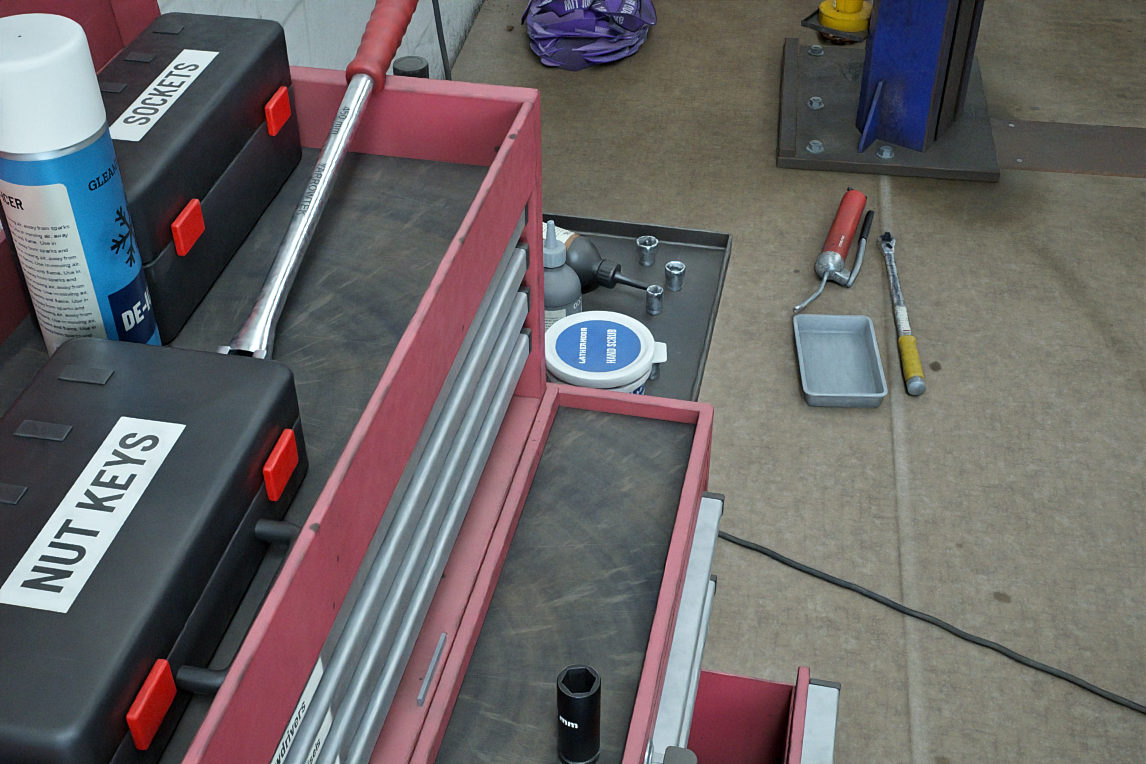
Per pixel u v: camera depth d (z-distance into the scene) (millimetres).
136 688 599
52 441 695
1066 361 2727
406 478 829
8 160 714
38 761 562
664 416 1217
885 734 2029
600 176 3301
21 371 866
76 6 1025
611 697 979
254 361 746
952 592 2248
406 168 1062
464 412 950
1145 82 3673
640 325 1309
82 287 765
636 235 1641
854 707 2068
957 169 3262
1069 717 2052
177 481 671
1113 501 2414
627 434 1202
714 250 1623
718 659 2141
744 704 1383
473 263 905
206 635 669
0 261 875
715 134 3460
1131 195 3220
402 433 794
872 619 2204
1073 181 3272
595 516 1123
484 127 1043
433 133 1056
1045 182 3269
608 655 1009
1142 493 2430
